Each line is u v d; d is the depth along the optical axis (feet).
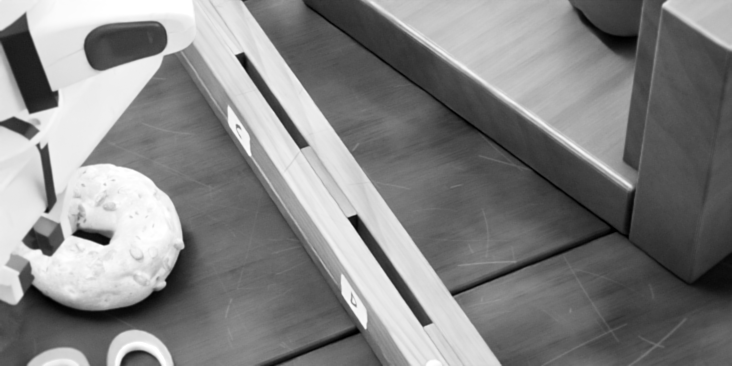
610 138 3.843
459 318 3.574
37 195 2.900
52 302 3.747
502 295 3.762
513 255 3.826
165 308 3.739
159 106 4.081
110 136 4.026
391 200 3.916
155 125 4.046
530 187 3.940
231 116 3.960
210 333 3.701
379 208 3.743
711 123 3.491
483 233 3.862
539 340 3.693
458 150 4.004
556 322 3.721
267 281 3.783
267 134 3.865
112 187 3.803
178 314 3.730
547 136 3.868
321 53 4.182
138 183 3.803
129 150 4.001
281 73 3.974
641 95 3.662
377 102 4.090
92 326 3.711
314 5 4.244
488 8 4.079
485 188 3.938
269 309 3.739
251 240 3.848
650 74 3.613
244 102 3.921
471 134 4.032
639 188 3.737
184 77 4.135
